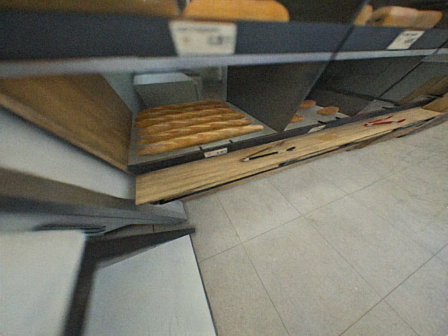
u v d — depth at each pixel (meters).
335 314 0.602
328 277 0.698
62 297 0.132
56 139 0.250
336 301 0.633
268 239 0.838
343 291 0.658
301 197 1.067
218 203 1.032
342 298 0.640
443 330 0.566
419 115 0.753
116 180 0.368
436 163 1.356
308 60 0.261
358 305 0.622
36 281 0.108
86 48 0.150
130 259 0.603
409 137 1.738
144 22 0.148
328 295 0.648
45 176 0.204
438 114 0.762
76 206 0.234
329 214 0.958
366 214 0.955
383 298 0.639
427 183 1.163
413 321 0.585
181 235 0.576
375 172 1.268
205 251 0.791
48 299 0.114
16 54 0.137
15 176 0.167
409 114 0.765
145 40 0.161
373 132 0.612
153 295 0.515
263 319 0.593
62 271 0.125
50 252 0.121
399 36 0.290
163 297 0.510
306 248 0.799
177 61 0.188
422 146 1.583
